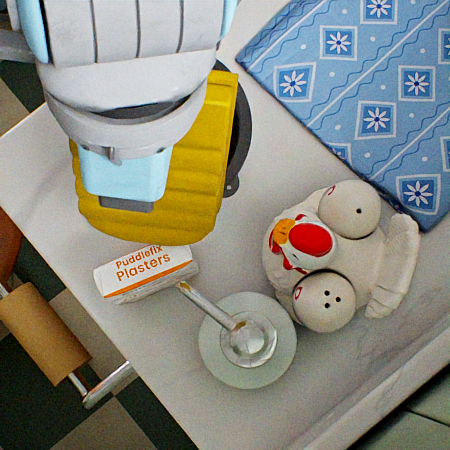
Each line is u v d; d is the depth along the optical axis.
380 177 0.709
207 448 0.695
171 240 0.590
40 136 0.732
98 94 0.341
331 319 0.631
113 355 1.500
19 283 1.520
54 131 0.732
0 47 0.376
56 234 0.721
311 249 0.599
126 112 0.350
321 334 0.705
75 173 0.532
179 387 0.702
